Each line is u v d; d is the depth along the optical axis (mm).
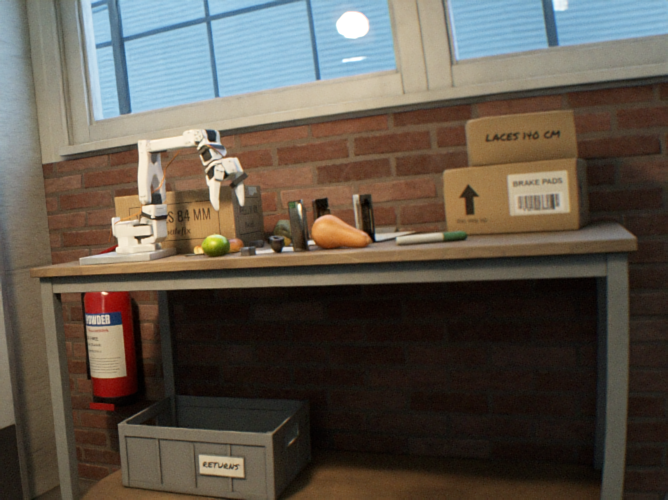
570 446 1598
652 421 1468
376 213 1857
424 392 1827
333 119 1895
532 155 1327
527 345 1650
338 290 1947
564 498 1365
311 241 1664
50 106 2478
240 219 1708
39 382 2479
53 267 1712
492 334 1701
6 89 2394
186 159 2190
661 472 1457
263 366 2114
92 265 1642
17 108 2434
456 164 1711
